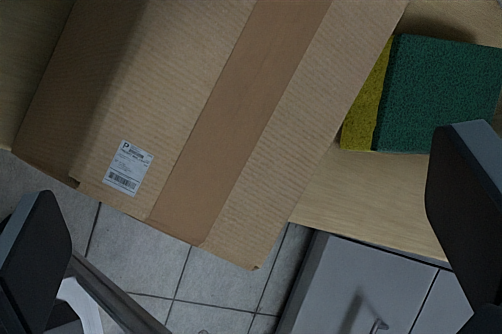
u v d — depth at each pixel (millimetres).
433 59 300
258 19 181
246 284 1438
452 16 333
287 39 186
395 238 382
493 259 76
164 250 1318
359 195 358
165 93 180
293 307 1485
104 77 181
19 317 110
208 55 180
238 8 178
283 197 213
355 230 367
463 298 1004
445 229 95
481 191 78
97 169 181
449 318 1022
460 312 1005
